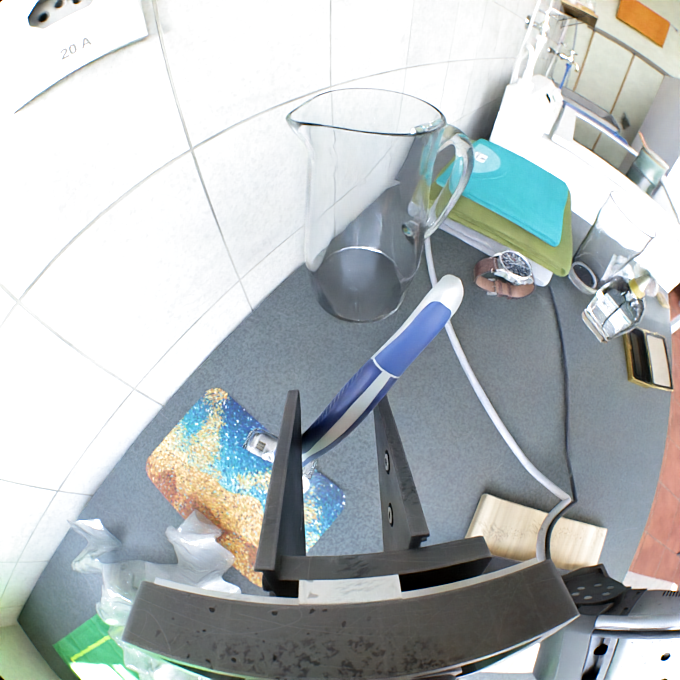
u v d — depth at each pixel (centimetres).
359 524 24.1
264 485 25.4
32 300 11.8
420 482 25.8
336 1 14.3
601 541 20.0
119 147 12.0
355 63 21.7
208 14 9.5
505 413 28.8
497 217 35.4
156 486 24.5
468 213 35.8
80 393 18.4
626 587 9.2
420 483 25.8
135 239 17.0
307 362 31.2
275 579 5.5
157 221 17.8
